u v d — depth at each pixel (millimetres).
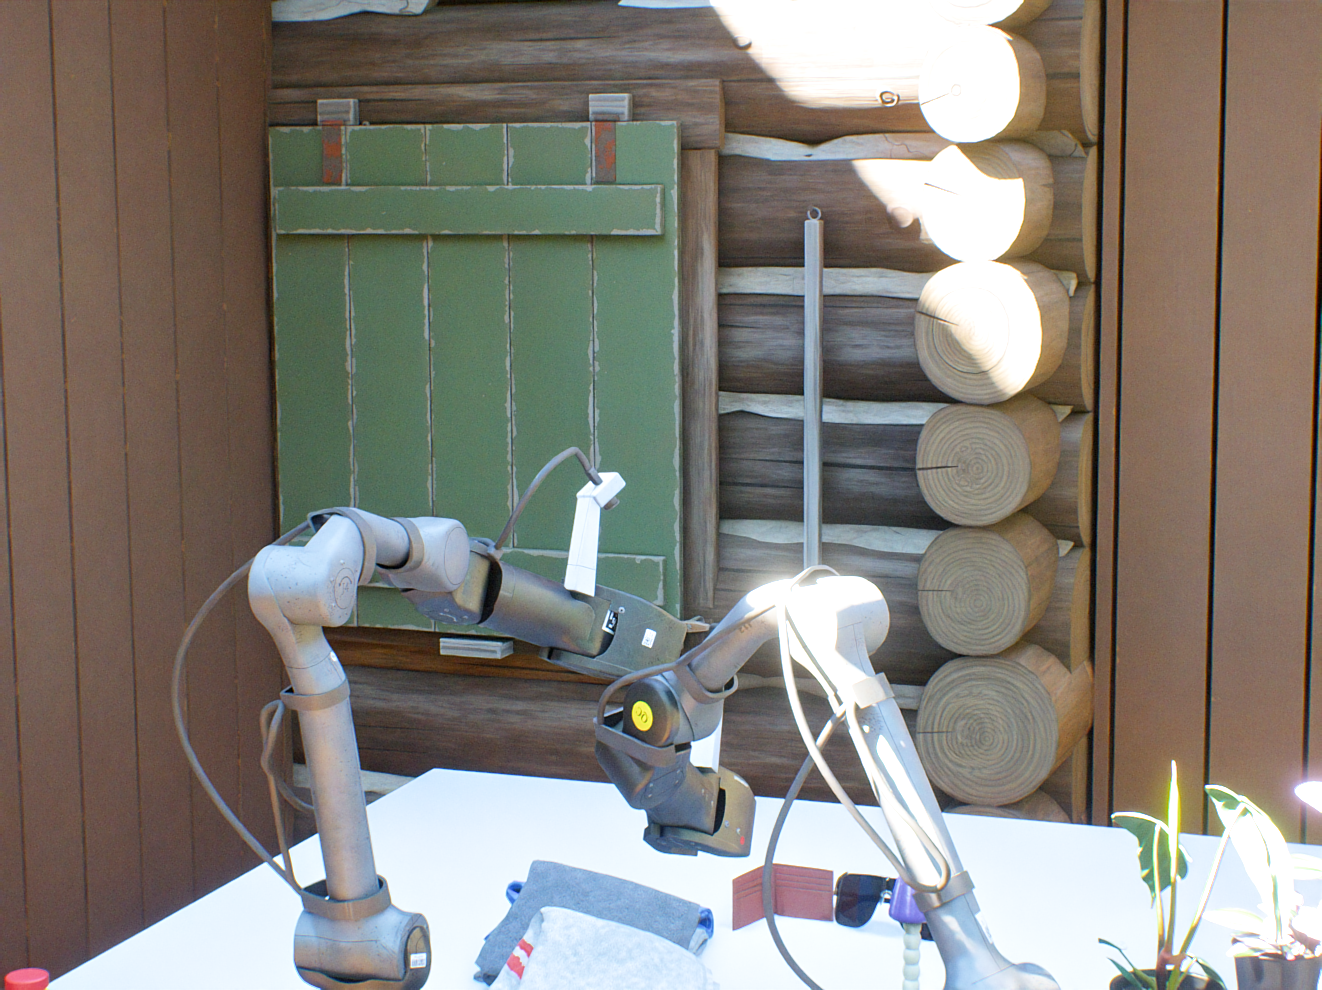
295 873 2821
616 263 3389
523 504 2200
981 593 3157
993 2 3056
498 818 3055
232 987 2428
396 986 2064
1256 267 3225
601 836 2969
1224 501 3281
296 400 3608
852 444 3383
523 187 3406
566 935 2357
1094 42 3240
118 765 3294
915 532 3386
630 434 3415
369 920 2067
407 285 3514
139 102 3275
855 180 3324
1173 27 3225
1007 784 3189
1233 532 3282
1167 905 2676
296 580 1944
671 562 3417
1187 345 3273
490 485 3507
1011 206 3069
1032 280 3110
